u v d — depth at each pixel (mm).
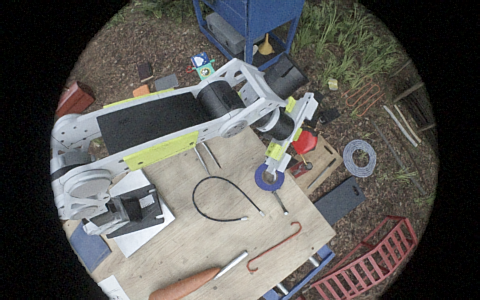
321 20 1403
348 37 1524
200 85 224
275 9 856
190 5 1596
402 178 1276
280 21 973
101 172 148
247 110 215
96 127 173
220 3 891
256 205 529
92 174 139
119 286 477
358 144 1399
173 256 501
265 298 1126
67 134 151
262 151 559
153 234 496
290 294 1109
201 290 483
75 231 490
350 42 1512
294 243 509
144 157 173
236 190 537
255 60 1357
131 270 490
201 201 531
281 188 538
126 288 478
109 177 160
